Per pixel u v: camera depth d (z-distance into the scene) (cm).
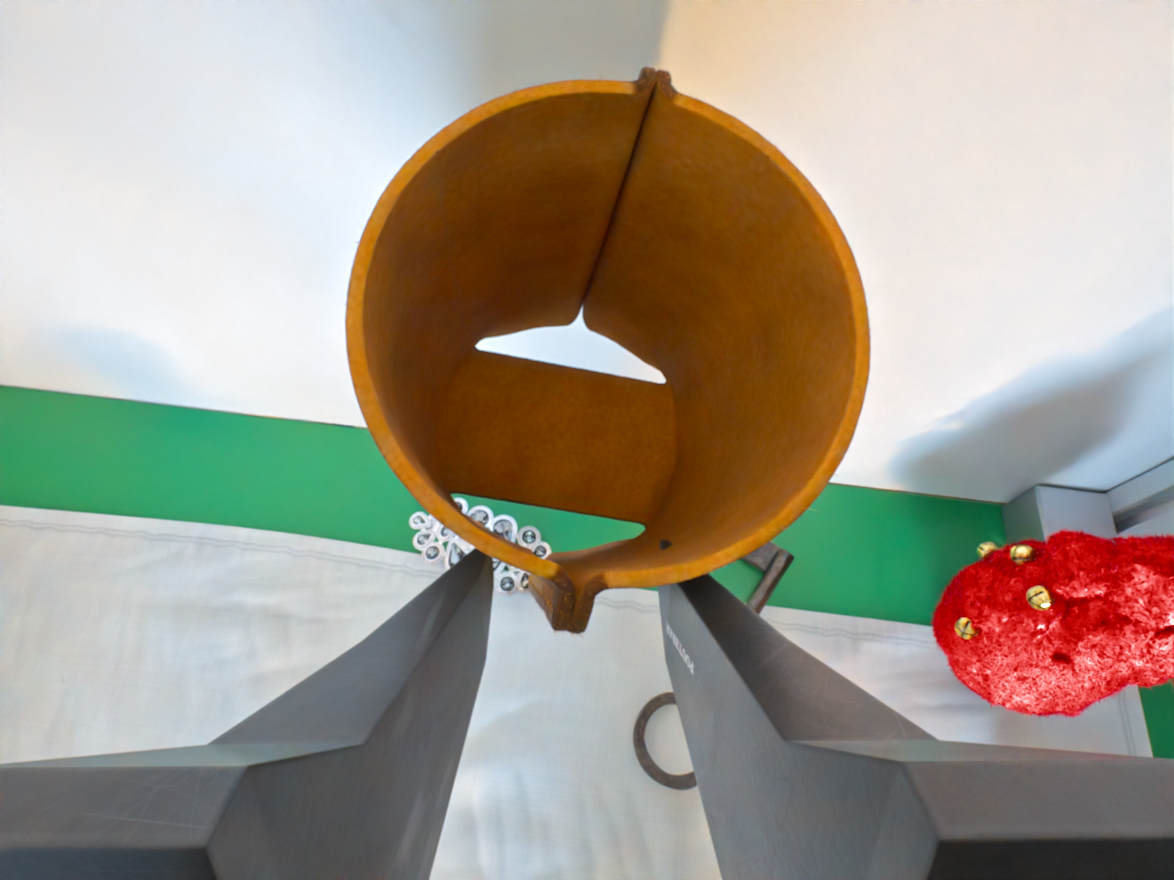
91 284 31.3
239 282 29.6
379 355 9.8
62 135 23.0
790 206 10.2
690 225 12.6
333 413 41.0
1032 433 32.5
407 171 9.1
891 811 5.0
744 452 13.2
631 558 12.3
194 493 40.3
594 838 32.4
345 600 37.4
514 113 9.6
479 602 10.9
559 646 36.4
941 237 22.0
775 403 12.3
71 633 36.6
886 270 23.7
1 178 25.4
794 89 18.0
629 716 34.8
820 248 10.1
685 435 18.5
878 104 18.1
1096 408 29.9
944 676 35.8
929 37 16.3
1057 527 35.8
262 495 40.3
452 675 9.6
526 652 36.2
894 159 19.6
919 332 26.6
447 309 14.3
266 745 6.6
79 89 21.1
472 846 32.2
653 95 10.1
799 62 17.3
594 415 19.1
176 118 21.6
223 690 35.3
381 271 9.5
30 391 43.4
